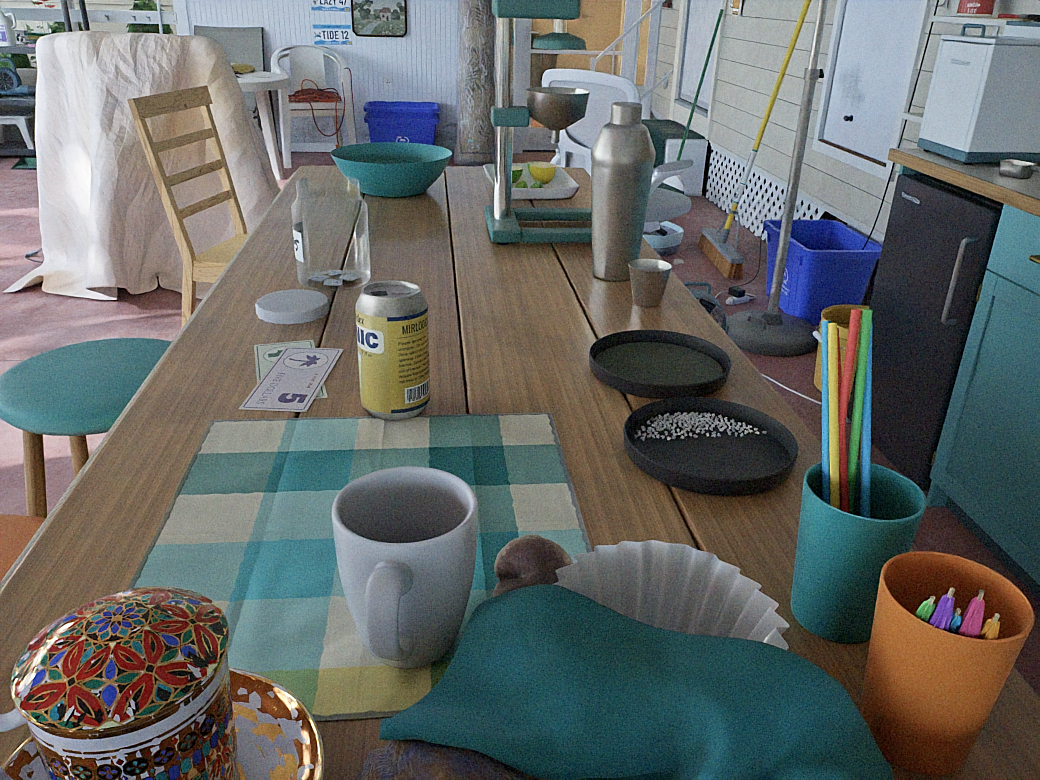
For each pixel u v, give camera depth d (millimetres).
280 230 1402
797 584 549
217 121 3788
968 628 402
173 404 818
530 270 1238
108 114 3576
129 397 1404
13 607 550
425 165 1589
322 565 597
